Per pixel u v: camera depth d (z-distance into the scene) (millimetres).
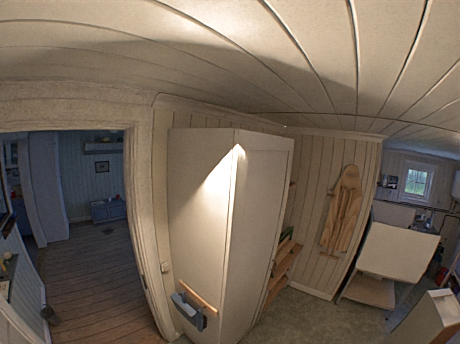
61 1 85
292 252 1642
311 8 158
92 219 2735
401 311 862
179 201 821
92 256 1930
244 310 939
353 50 229
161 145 841
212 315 755
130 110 668
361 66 276
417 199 1824
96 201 3014
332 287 1523
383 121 699
